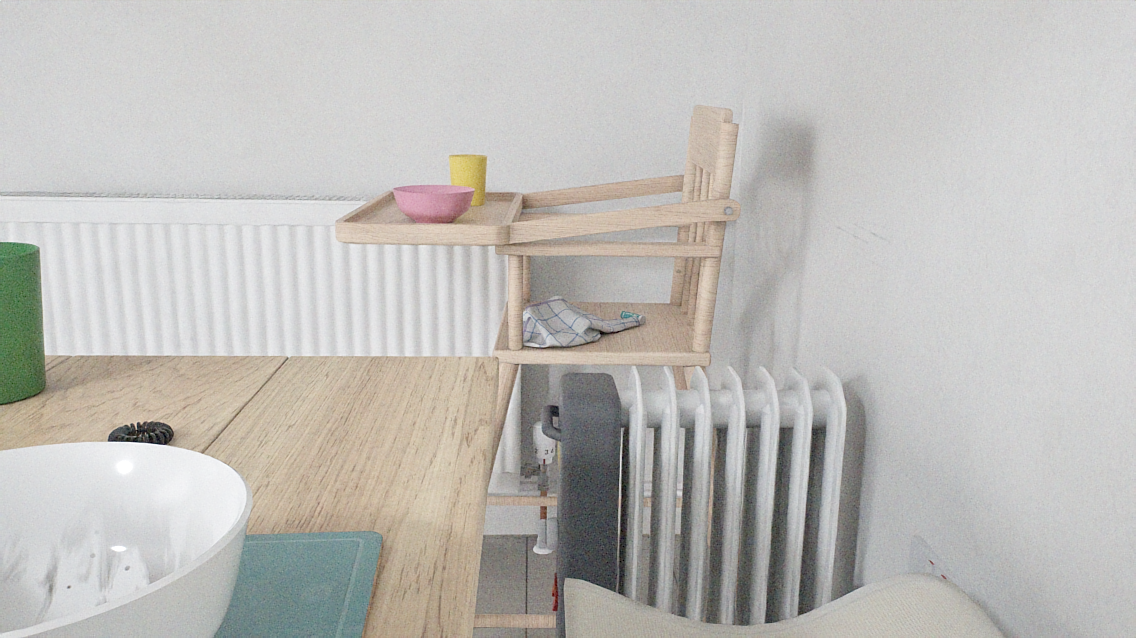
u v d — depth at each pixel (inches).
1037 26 32.11
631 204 77.23
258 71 73.55
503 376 56.30
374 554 17.17
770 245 67.16
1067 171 30.25
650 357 56.25
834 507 46.19
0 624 14.01
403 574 16.95
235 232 71.45
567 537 45.80
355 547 17.40
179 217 70.97
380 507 19.62
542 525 48.63
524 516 82.65
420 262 72.78
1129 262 27.13
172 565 14.65
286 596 15.71
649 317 64.87
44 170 74.65
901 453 43.45
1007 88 34.06
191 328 73.05
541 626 58.05
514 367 56.35
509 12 73.29
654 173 76.71
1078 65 29.71
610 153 76.18
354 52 73.51
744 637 32.40
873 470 46.95
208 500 14.41
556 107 75.14
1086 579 29.14
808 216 58.07
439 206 55.59
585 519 45.57
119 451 15.05
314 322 73.41
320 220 71.46
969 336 36.83
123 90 73.47
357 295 72.99
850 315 50.39
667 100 75.38
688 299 65.49
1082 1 29.54
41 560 14.75
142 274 72.07
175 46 72.86
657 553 47.38
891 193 44.81
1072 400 29.90
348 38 73.25
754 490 48.02
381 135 75.08
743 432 45.03
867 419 47.80
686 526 48.52
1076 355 29.69
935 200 39.97
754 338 71.76
